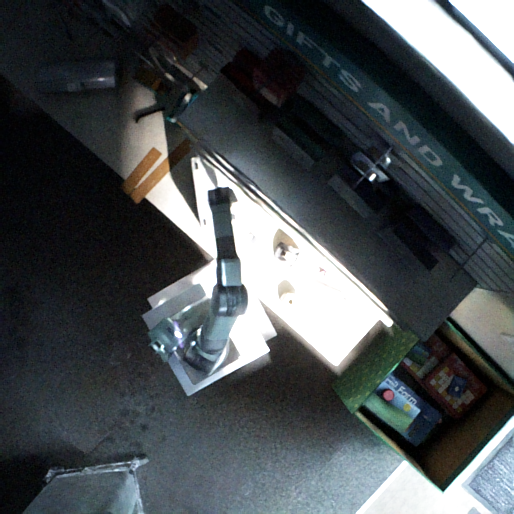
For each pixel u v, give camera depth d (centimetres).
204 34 162.2
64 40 222.8
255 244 255.5
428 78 99.3
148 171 242.2
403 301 187.2
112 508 283.1
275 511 373.5
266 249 256.6
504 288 171.1
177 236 330.7
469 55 89.2
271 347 351.7
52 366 336.0
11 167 307.2
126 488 320.7
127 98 233.6
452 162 110.6
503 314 207.1
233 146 170.1
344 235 180.4
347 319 267.9
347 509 379.6
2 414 337.3
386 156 142.2
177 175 244.4
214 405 354.4
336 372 360.1
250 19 126.1
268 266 258.3
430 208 160.1
